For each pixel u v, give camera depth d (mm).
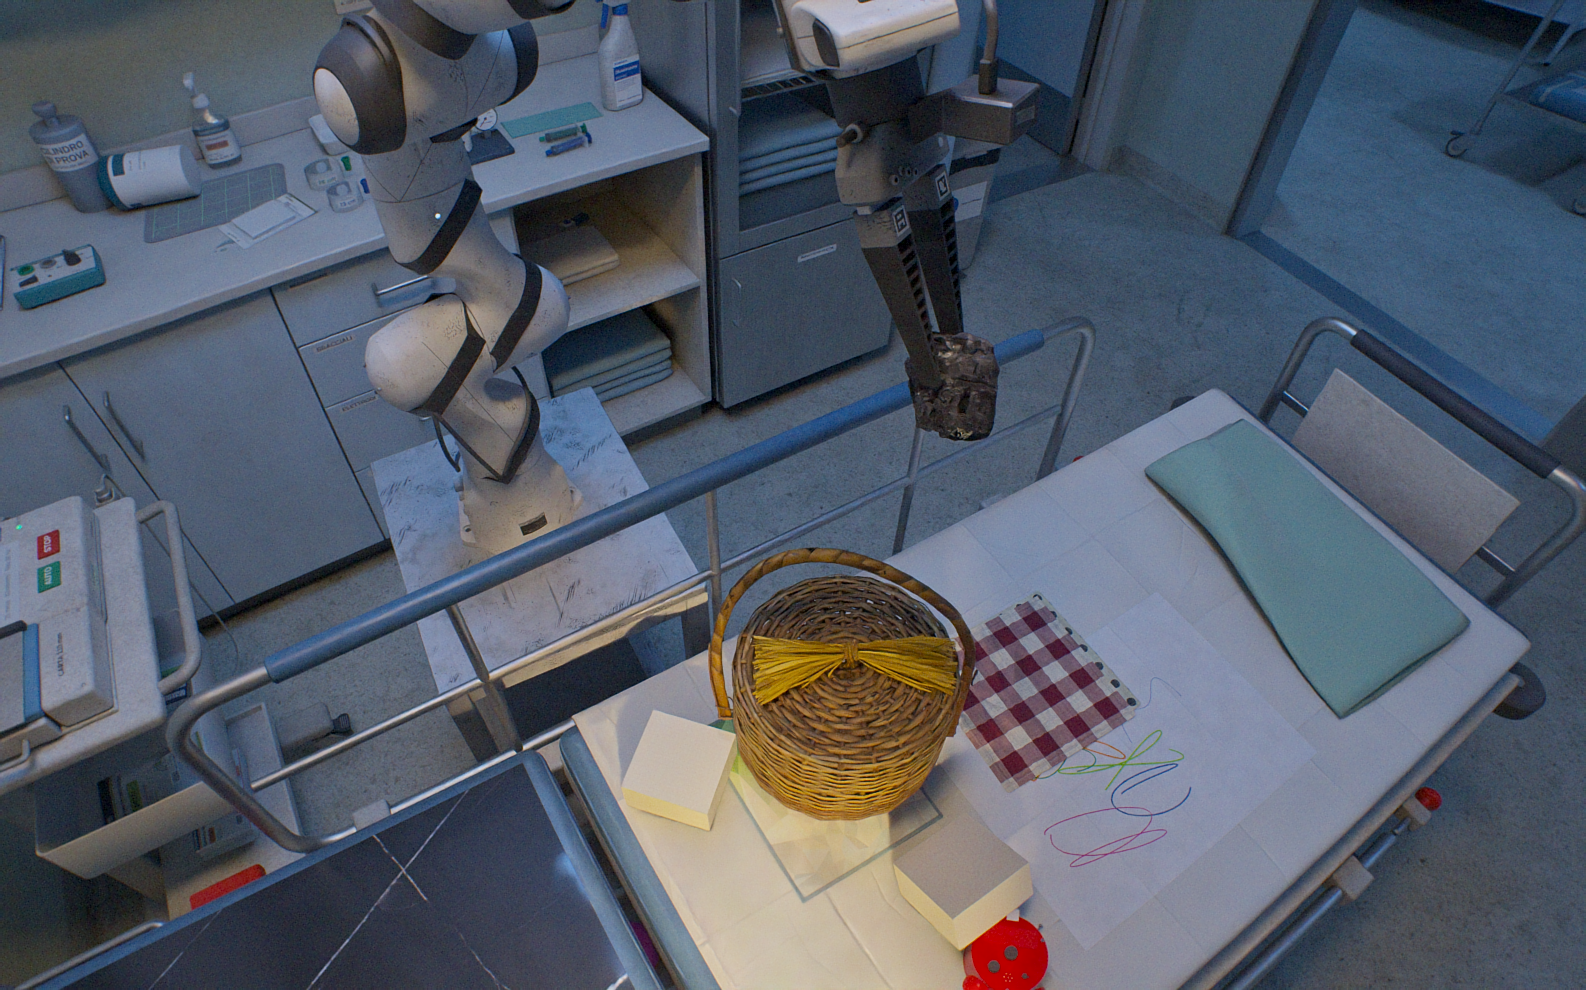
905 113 480
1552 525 2388
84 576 1069
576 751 1018
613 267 2184
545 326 1017
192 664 1051
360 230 1604
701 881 921
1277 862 931
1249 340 2915
